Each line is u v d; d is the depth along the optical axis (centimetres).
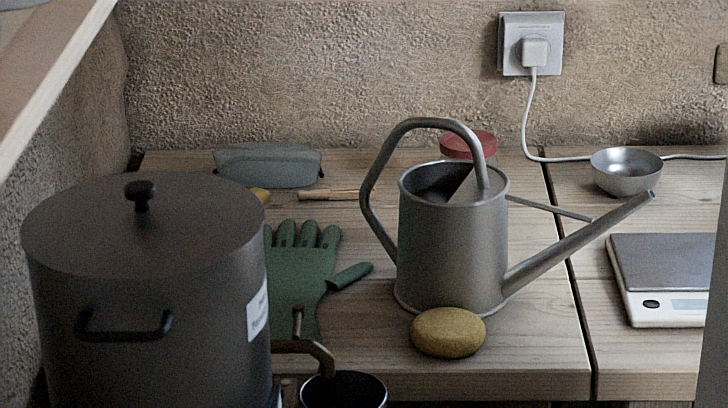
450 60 193.5
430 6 189.4
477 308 151.9
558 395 144.4
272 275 160.6
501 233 150.2
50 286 110.7
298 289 157.6
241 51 194.1
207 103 198.2
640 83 194.4
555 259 149.4
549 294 157.5
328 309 155.5
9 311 137.7
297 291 157.2
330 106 198.1
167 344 110.8
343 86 196.4
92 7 103.3
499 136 199.9
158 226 113.1
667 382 143.1
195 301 110.0
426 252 149.2
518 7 188.6
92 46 179.6
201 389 114.2
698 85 194.4
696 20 189.7
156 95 197.4
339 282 158.9
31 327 145.8
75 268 108.5
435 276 150.0
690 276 156.4
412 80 195.3
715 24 189.7
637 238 165.4
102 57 183.4
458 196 147.7
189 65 196.1
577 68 192.8
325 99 197.5
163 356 111.3
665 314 149.8
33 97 86.1
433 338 144.4
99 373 112.5
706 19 189.6
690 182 184.8
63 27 98.9
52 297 111.2
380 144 201.0
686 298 152.9
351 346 148.1
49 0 104.4
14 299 139.1
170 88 197.1
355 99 197.2
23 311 143.6
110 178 124.3
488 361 144.7
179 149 201.8
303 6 189.9
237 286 112.9
